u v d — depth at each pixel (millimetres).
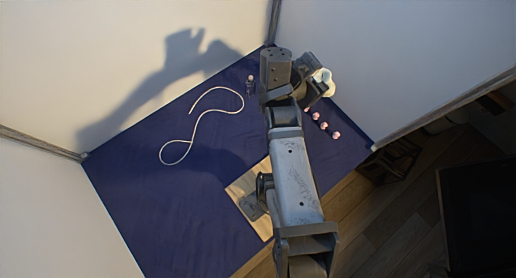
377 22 523
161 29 558
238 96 828
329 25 638
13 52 406
